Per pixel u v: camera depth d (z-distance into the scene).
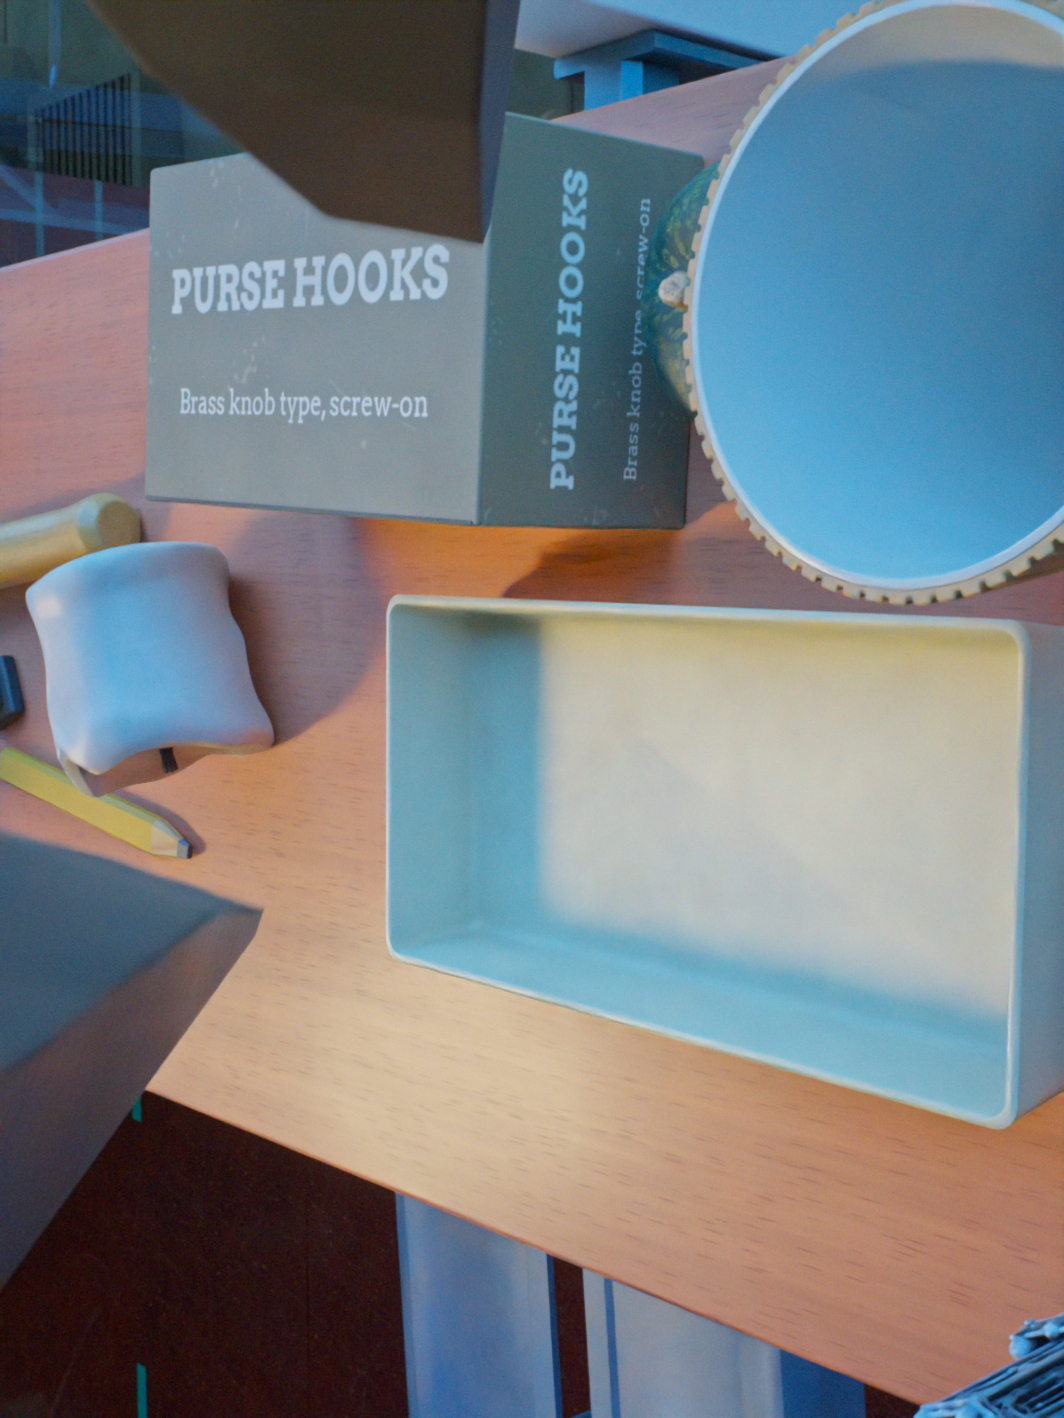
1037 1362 0.292
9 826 0.812
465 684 0.561
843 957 0.462
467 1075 0.582
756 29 0.570
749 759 0.482
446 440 0.457
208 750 0.648
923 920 0.443
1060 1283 0.424
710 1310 0.508
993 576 0.300
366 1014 0.621
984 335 0.390
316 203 0.102
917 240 0.369
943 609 0.439
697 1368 0.949
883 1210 0.462
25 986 0.060
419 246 0.461
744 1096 0.495
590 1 0.523
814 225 0.353
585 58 0.566
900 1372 0.460
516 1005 0.563
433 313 0.458
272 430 0.513
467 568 0.569
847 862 0.459
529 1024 0.559
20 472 0.787
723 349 0.348
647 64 0.556
